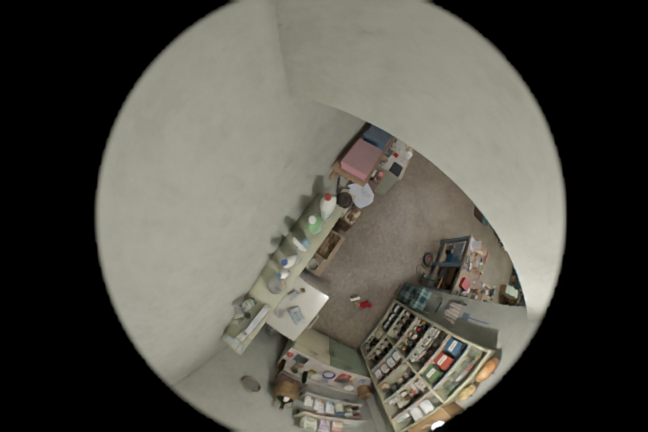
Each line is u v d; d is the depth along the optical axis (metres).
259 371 0.815
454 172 0.192
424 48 0.057
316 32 0.089
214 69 0.081
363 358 1.620
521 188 0.079
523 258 0.114
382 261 2.372
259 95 0.197
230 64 0.095
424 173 2.887
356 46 0.101
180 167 0.142
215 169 0.223
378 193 2.671
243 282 0.653
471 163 0.150
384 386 0.741
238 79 0.133
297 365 1.115
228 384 0.383
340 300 2.185
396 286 2.254
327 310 2.131
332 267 2.331
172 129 0.091
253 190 0.383
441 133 0.155
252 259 0.627
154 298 0.115
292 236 0.905
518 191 0.088
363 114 0.222
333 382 1.047
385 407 0.399
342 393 0.901
